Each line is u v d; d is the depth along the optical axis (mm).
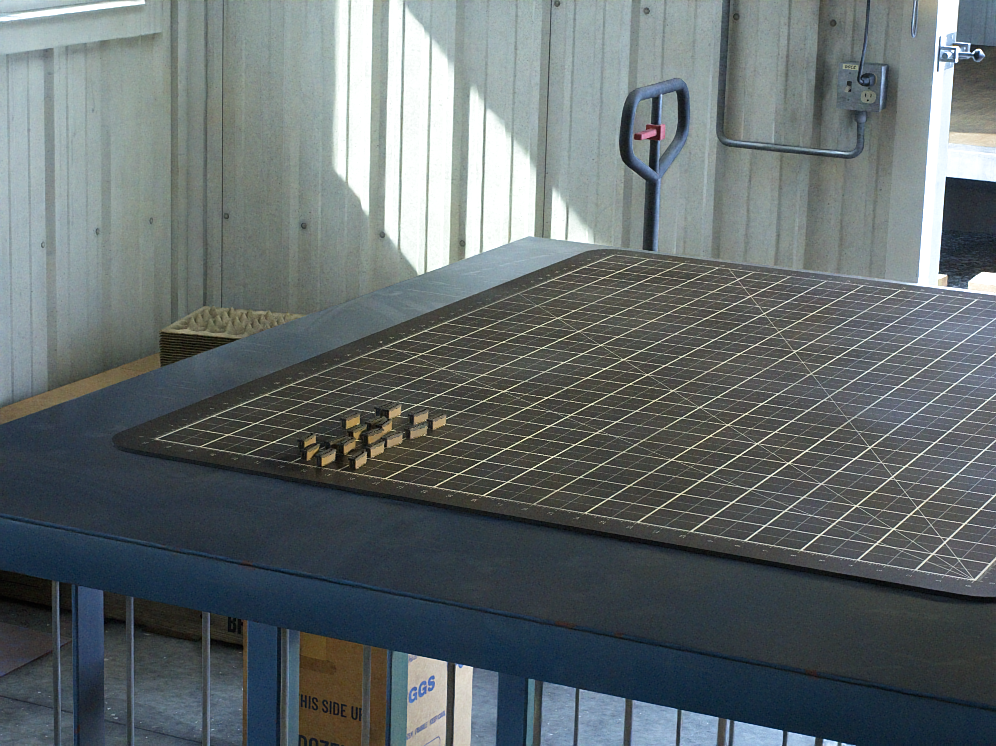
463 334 1426
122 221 6102
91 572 1055
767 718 926
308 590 1007
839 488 1141
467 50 5903
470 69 5910
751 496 1124
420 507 1099
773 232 5647
